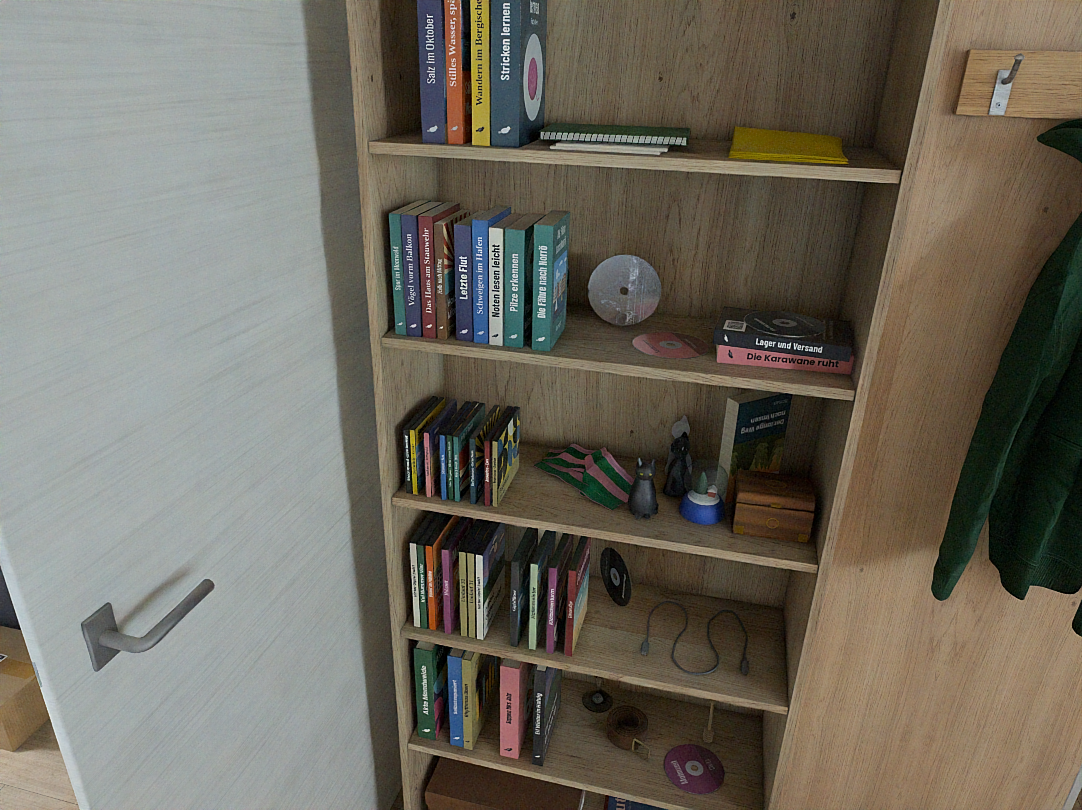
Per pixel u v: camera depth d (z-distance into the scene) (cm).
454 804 166.4
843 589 154.5
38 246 74.0
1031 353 114.6
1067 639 146.9
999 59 111.6
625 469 144.1
